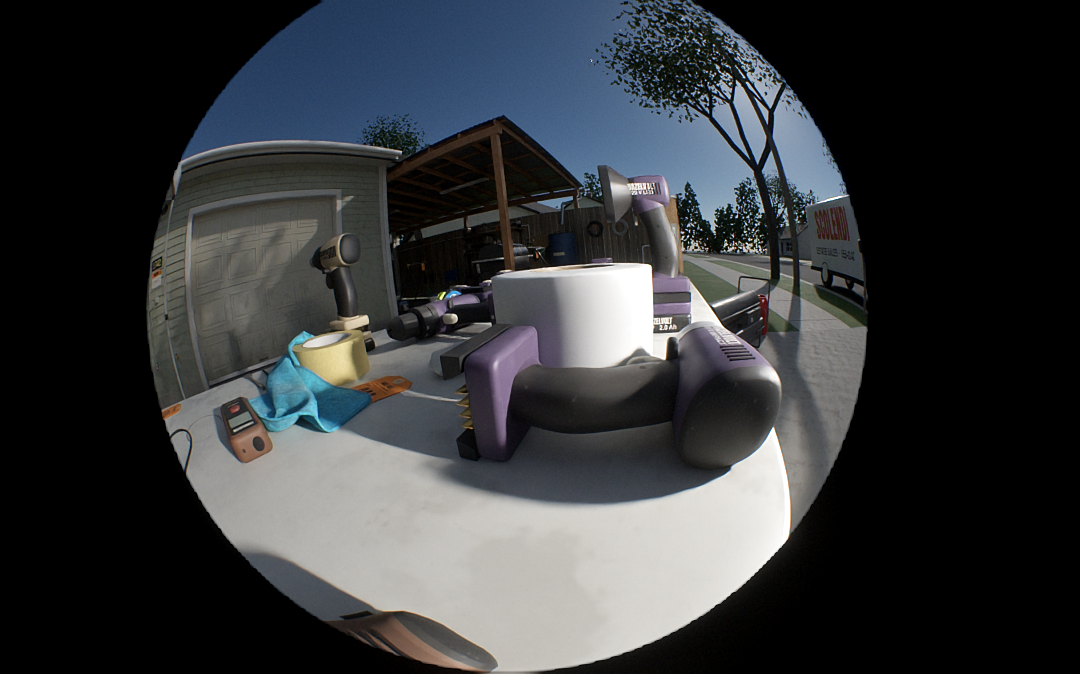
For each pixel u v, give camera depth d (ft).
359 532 0.309
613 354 0.686
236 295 7.733
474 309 1.636
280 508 0.291
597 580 0.213
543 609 0.176
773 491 0.199
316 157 9.804
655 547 0.241
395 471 0.507
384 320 15.098
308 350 0.941
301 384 0.844
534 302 0.707
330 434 0.633
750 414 0.290
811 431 1.751
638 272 0.686
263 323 9.137
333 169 11.382
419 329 1.575
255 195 7.620
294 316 10.722
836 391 1.839
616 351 0.687
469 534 0.340
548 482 0.459
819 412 1.925
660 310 1.210
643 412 0.452
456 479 0.489
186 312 4.652
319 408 0.766
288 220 10.000
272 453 0.475
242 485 0.291
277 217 9.395
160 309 2.754
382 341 1.708
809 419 2.037
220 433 0.455
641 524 0.300
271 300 9.540
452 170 16.112
